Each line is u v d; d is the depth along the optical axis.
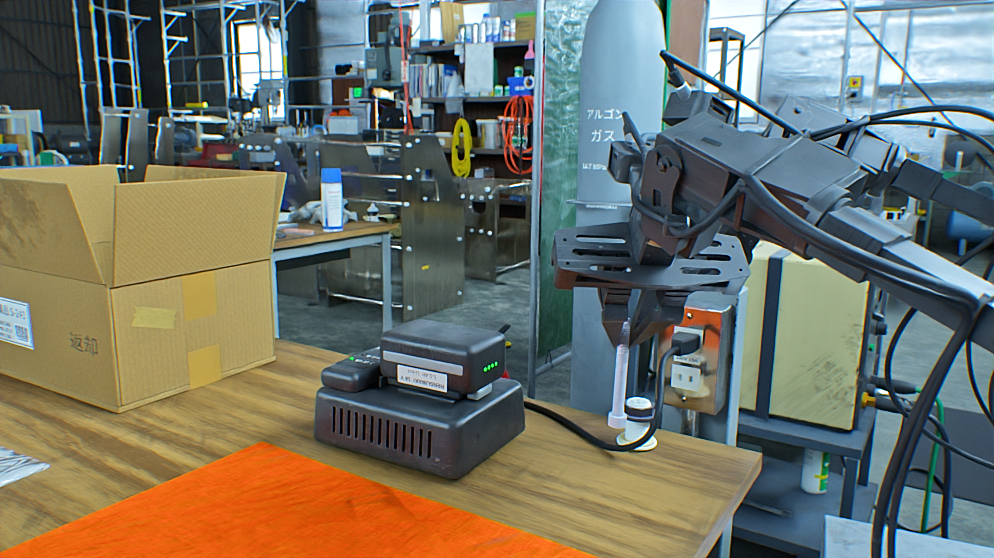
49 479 0.713
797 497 2.042
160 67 14.814
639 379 2.195
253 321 1.040
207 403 0.914
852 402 1.773
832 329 1.770
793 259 1.806
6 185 0.862
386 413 0.738
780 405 1.868
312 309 4.774
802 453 2.707
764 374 1.873
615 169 0.599
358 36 11.854
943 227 7.856
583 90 2.082
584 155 2.099
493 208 5.594
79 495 0.683
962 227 7.102
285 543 0.606
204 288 0.962
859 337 1.740
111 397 0.879
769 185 0.422
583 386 2.211
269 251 1.043
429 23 9.721
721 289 0.566
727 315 0.851
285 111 11.431
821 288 1.768
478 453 0.735
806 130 0.650
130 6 15.027
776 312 1.831
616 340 0.623
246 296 1.024
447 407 0.737
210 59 13.934
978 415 3.088
